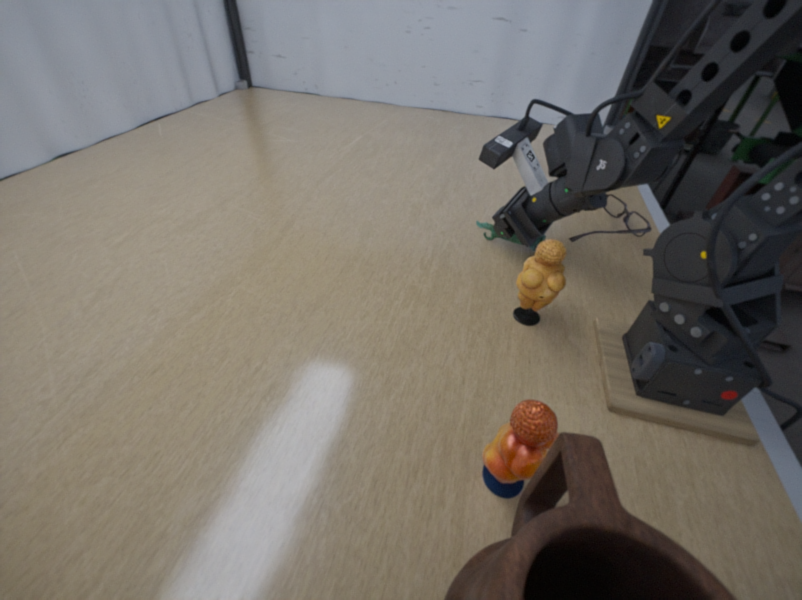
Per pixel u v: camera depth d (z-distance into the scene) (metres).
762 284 0.351
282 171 0.854
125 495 0.332
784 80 1.567
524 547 0.164
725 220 0.336
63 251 0.593
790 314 1.926
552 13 1.045
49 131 0.837
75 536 0.307
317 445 0.374
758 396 0.447
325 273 0.581
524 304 0.498
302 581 0.292
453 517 0.331
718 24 1.133
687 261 0.364
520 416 0.275
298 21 1.231
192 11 1.113
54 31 0.803
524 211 0.560
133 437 0.372
